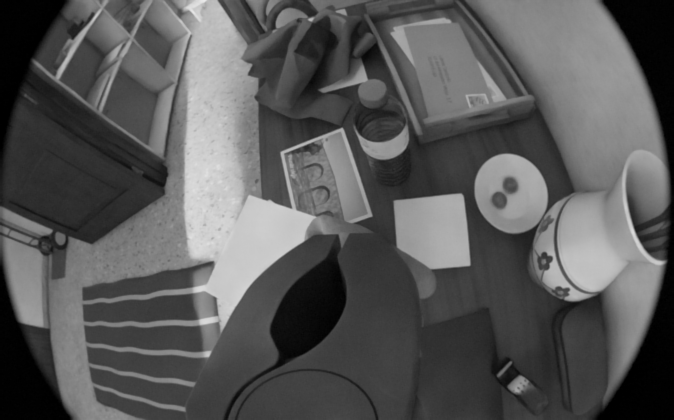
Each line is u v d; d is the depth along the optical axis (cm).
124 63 154.9
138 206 158.8
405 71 47.0
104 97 119.5
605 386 21.0
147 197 155.2
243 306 10.2
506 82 41.7
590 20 18.2
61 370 151.0
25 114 65.9
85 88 126.8
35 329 148.7
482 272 35.4
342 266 11.9
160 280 142.7
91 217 147.6
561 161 36.2
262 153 49.7
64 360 152.5
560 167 36.0
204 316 129.7
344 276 11.4
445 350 33.3
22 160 81.3
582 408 21.3
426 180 41.2
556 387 26.8
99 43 129.5
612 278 17.3
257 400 6.9
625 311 22.0
